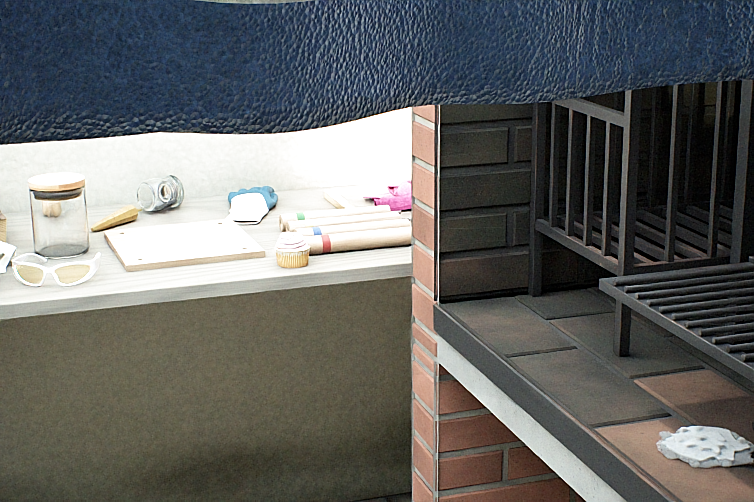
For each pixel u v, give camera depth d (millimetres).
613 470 1471
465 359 1909
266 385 2946
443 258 1991
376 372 3025
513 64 495
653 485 1390
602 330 1871
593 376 1697
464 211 1982
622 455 1467
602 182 2040
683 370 1724
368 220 2468
